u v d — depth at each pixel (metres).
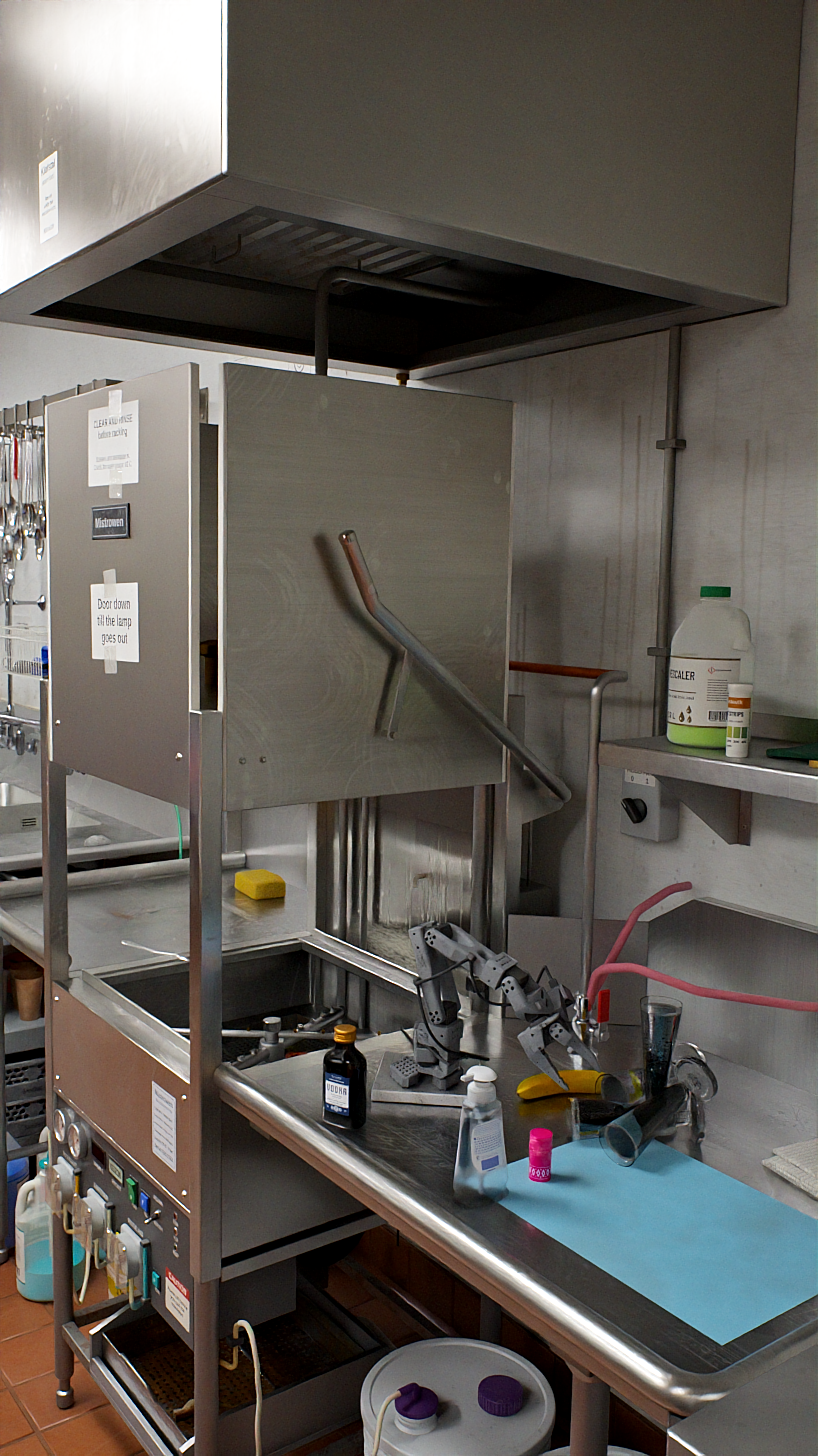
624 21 1.627
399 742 1.991
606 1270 1.379
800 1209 1.525
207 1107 1.844
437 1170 1.608
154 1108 1.976
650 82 1.667
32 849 3.462
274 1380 2.236
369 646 1.936
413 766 2.013
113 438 1.973
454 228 1.509
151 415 1.856
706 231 1.762
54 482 2.193
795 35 1.830
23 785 4.526
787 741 1.923
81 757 2.160
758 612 1.962
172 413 1.799
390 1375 1.992
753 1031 1.963
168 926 2.718
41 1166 2.819
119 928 2.695
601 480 2.225
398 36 1.424
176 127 1.404
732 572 1.999
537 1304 1.266
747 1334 1.266
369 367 2.493
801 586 1.895
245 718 1.818
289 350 2.355
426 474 1.966
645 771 1.810
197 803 1.788
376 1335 2.212
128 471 1.933
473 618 2.055
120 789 3.894
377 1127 1.732
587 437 2.247
